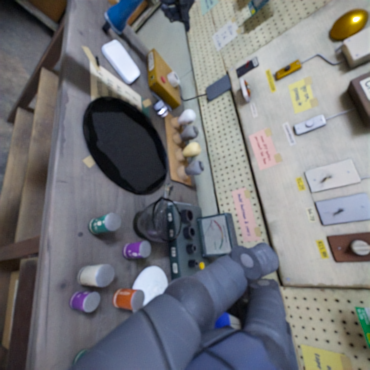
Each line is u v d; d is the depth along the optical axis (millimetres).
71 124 354
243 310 114
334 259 455
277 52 637
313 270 475
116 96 488
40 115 641
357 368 413
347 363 422
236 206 644
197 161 619
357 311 393
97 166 379
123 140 465
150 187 508
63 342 255
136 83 589
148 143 556
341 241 448
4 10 1073
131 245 369
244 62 709
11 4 1117
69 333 264
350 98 492
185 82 934
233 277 70
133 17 1272
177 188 636
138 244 357
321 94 534
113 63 502
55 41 618
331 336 446
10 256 472
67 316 267
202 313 55
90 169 364
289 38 620
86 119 384
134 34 663
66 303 270
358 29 498
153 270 413
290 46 613
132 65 576
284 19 661
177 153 670
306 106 552
